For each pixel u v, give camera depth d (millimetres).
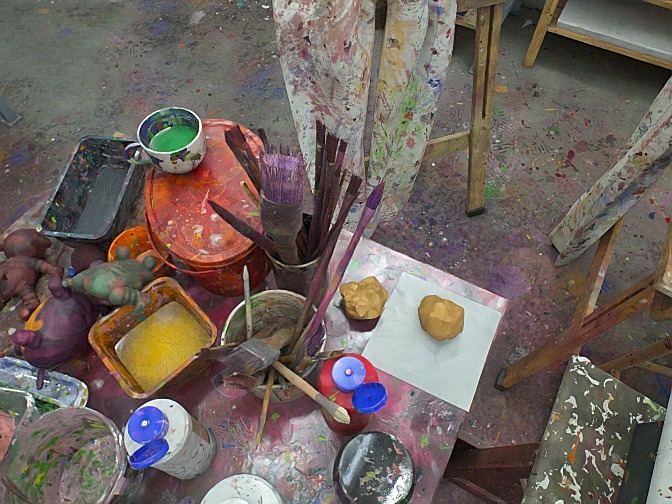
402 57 1072
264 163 385
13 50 2236
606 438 512
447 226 1743
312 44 1018
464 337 750
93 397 707
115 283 645
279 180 397
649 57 1893
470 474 953
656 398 1436
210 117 2018
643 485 466
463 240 1713
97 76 2146
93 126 1994
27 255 779
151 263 700
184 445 546
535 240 1712
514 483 1026
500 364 1489
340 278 619
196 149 683
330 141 539
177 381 663
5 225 1752
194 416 693
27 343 637
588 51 2218
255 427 685
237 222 499
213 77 2140
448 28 1045
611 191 1136
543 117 2011
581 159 1897
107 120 2011
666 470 396
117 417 693
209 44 2252
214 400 704
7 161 1902
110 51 2230
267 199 421
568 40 2257
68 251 829
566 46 2236
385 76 1120
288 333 700
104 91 2098
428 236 1722
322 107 1164
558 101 2057
